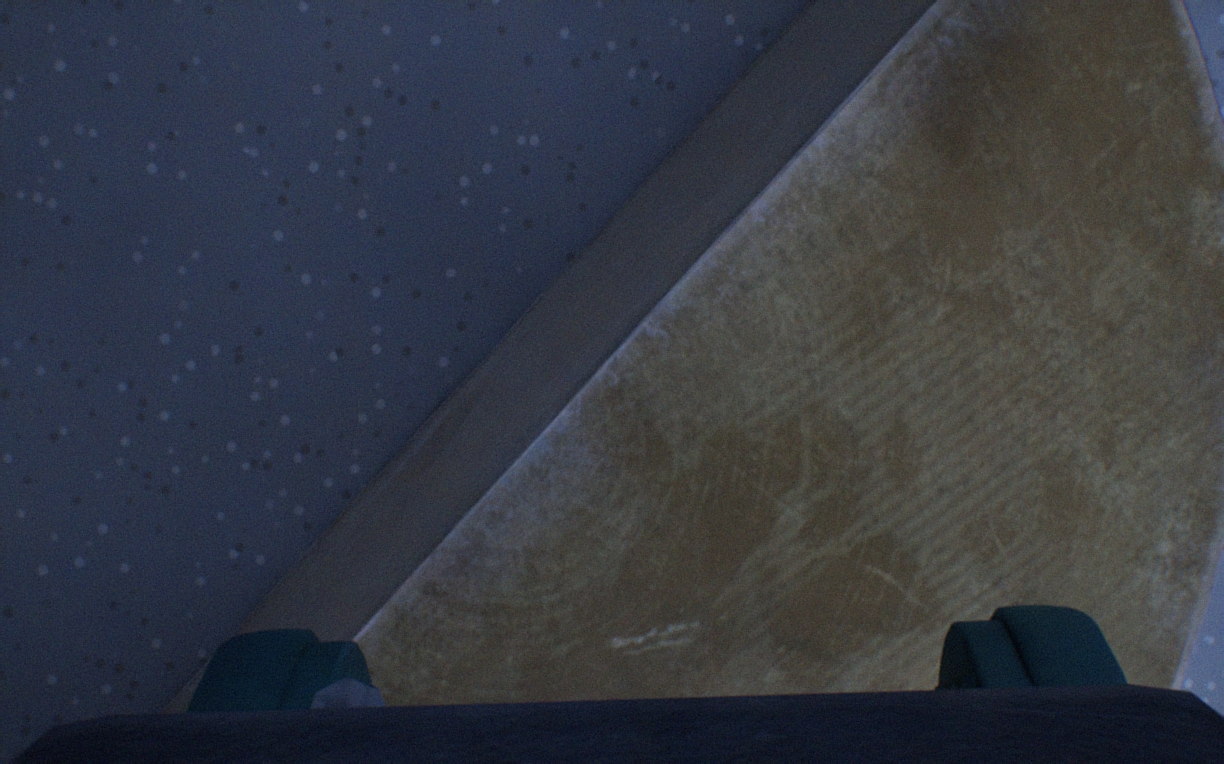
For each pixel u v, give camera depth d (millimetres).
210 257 176
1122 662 170
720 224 156
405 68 176
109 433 178
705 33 180
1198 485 167
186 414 179
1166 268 162
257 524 182
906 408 160
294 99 175
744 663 162
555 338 168
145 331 177
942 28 153
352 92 175
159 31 171
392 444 183
